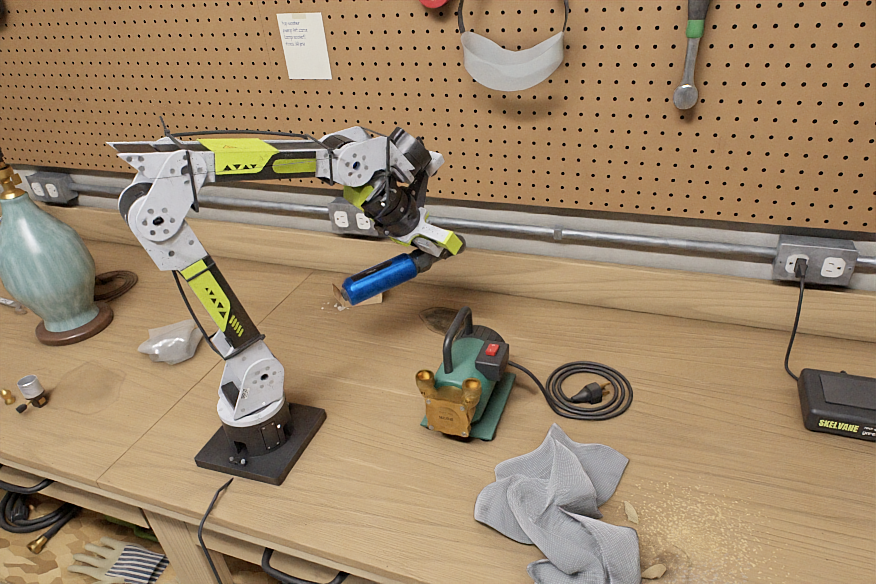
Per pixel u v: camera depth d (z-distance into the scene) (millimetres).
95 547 1500
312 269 1345
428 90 1028
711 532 722
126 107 1280
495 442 869
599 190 1017
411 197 869
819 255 933
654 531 728
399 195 844
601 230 1083
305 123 1148
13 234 1054
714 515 741
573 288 1139
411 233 887
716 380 947
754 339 1026
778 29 812
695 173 949
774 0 797
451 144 1066
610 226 1073
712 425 867
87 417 976
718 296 1047
